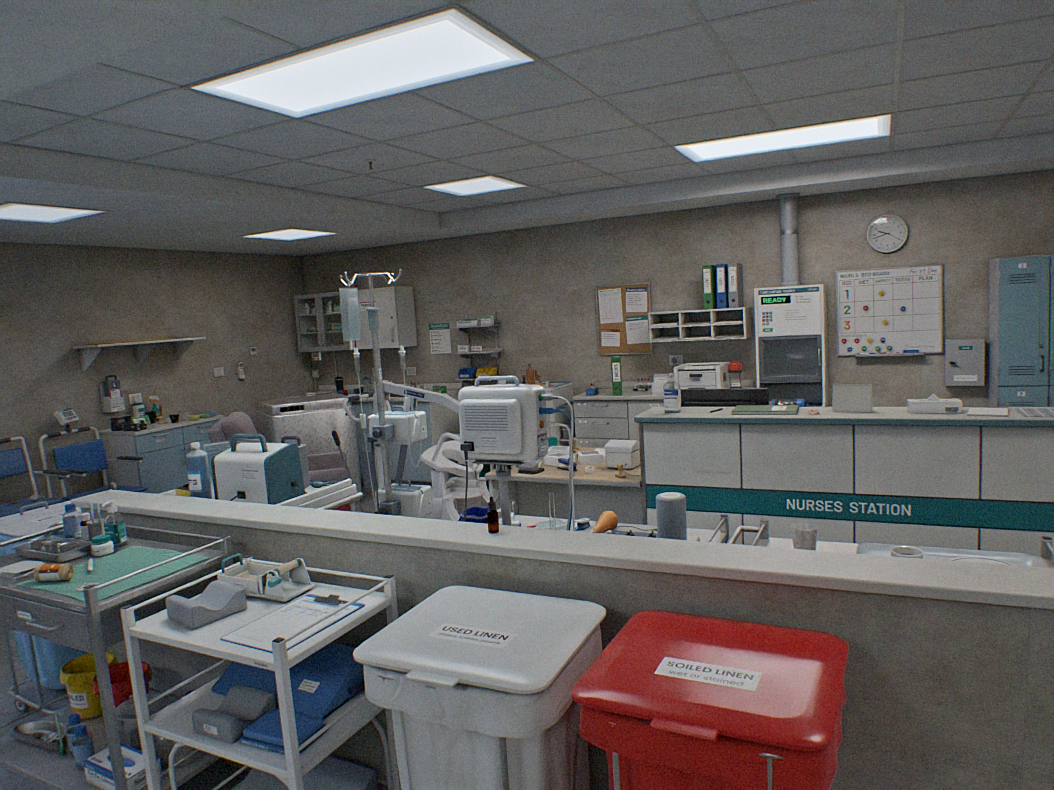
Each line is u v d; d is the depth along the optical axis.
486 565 2.042
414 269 7.271
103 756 2.214
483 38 2.383
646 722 1.341
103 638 1.984
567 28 2.347
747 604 1.724
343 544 2.273
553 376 6.740
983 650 1.506
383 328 7.140
